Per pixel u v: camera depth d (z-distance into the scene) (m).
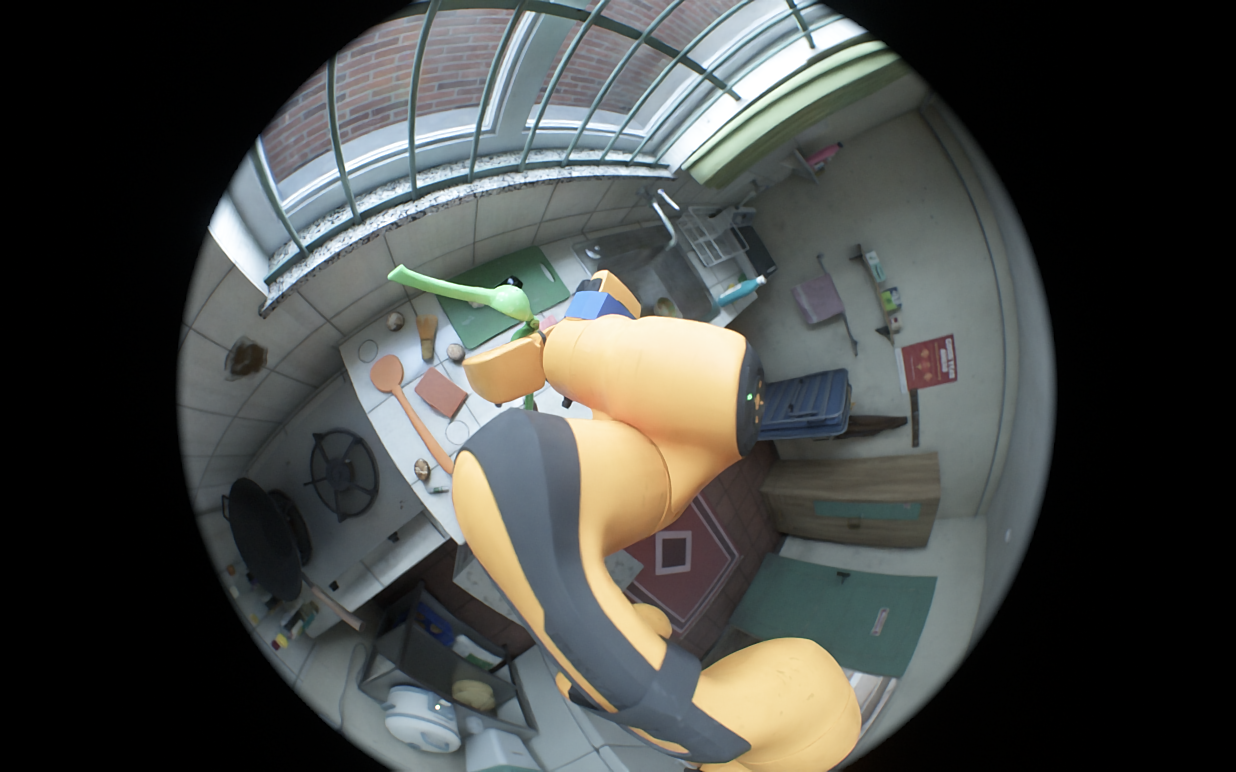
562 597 0.076
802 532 2.070
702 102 0.414
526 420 0.114
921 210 0.505
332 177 0.142
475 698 0.475
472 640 0.854
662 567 1.627
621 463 0.134
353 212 0.197
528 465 0.097
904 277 0.848
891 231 0.768
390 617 0.662
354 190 0.200
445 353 0.534
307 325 0.260
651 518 0.144
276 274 0.131
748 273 1.318
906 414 1.192
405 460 0.451
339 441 0.389
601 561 0.096
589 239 0.789
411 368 0.487
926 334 0.864
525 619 0.090
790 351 1.842
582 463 0.115
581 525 0.099
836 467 1.828
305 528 0.268
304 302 0.219
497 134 0.316
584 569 0.087
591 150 0.501
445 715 0.224
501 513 0.088
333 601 0.184
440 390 0.498
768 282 1.673
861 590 1.161
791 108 0.289
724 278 1.166
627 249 0.866
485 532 0.090
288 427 0.339
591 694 0.066
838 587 1.376
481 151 0.338
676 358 0.136
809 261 1.342
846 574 1.412
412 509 0.465
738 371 0.119
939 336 0.775
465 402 0.544
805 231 1.238
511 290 0.283
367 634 0.432
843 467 1.762
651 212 0.916
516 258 0.644
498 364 0.224
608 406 0.182
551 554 0.083
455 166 0.321
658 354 0.143
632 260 0.968
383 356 0.442
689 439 0.140
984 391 0.500
